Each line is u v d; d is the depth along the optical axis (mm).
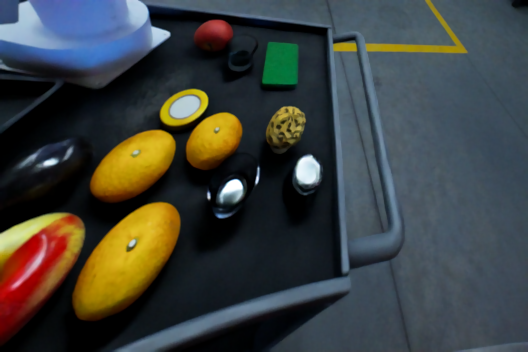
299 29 666
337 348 910
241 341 757
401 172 1316
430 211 1242
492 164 1531
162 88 468
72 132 402
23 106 410
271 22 636
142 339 293
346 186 1192
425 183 1320
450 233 1213
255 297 340
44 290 279
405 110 1591
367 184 1225
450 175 1394
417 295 1045
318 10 2039
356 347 924
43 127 400
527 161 1634
